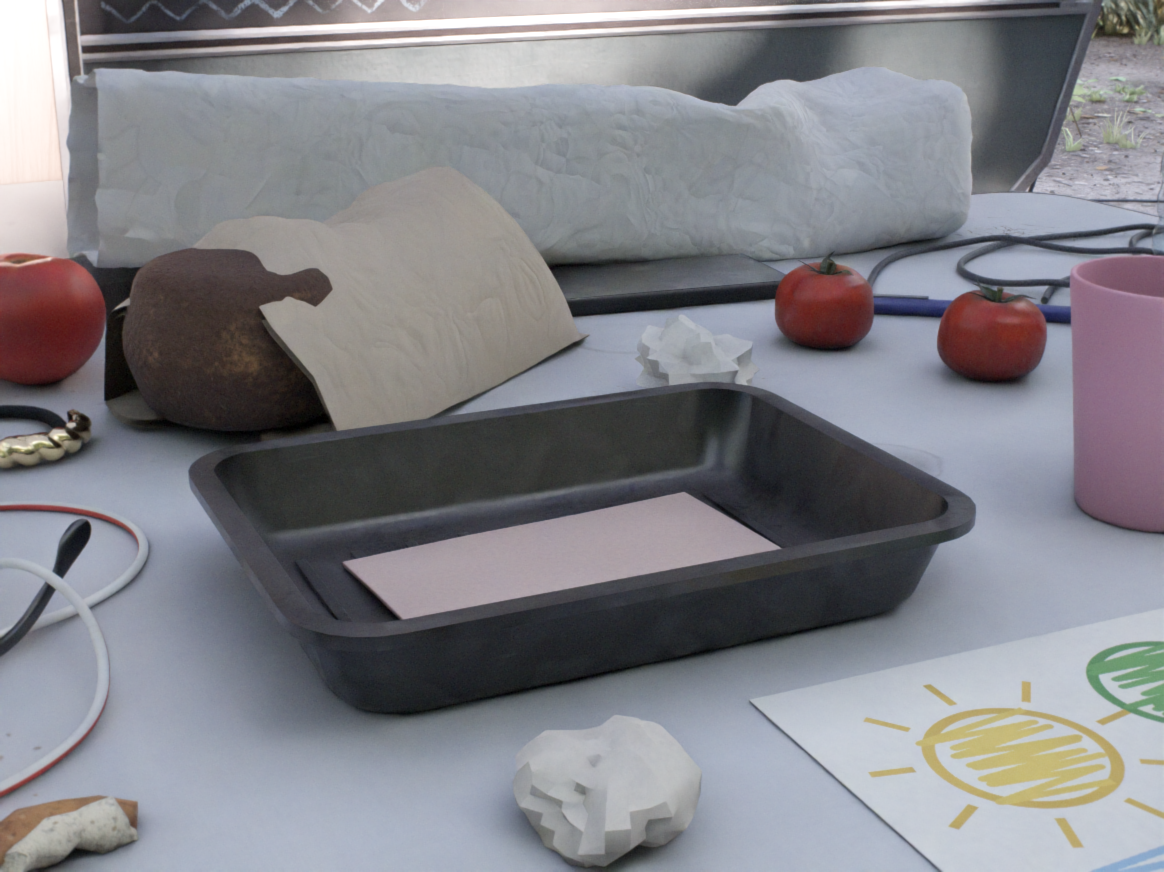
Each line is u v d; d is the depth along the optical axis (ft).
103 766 1.353
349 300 2.101
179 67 6.316
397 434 1.830
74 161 2.849
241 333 2.011
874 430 2.184
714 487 1.960
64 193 5.948
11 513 1.889
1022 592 1.690
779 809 1.295
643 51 7.307
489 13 6.890
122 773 1.342
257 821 1.275
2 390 2.340
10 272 2.265
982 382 2.394
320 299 2.064
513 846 1.244
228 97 2.605
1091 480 1.867
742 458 1.966
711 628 1.523
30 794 1.311
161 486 1.974
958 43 8.182
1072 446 2.125
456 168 2.792
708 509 1.864
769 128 3.051
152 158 2.577
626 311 2.767
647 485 1.953
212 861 1.223
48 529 1.843
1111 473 1.838
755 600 1.527
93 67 6.157
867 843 1.249
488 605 1.392
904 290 2.926
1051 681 1.494
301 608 1.384
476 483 1.872
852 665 1.532
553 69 7.112
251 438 2.144
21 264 2.287
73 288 2.284
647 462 1.960
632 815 1.181
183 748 1.382
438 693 1.421
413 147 2.748
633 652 1.496
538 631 1.430
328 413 2.033
